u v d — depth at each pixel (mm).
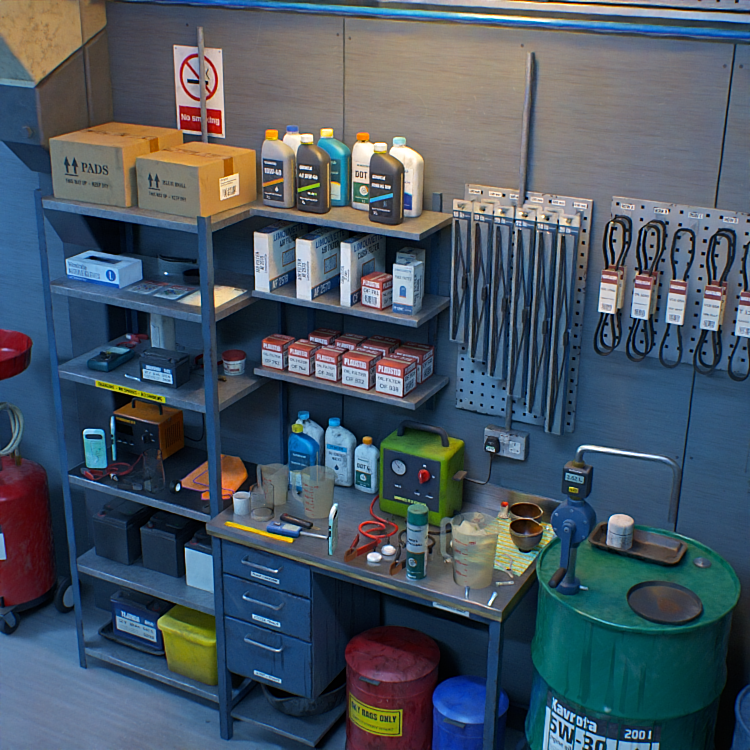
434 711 4005
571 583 3429
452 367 4030
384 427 4247
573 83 3508
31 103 4025
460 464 4008
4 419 5201
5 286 4923
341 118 3915
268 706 4350
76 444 5037
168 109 4234
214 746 4322
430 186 3843
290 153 3796
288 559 3915
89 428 4793
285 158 3785
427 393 3890
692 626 3257
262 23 3937
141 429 4487
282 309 4232
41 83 4022
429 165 3819
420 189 3751
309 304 3879
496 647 3622
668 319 3474
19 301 4913
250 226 4233
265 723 4262
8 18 3827
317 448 4165
